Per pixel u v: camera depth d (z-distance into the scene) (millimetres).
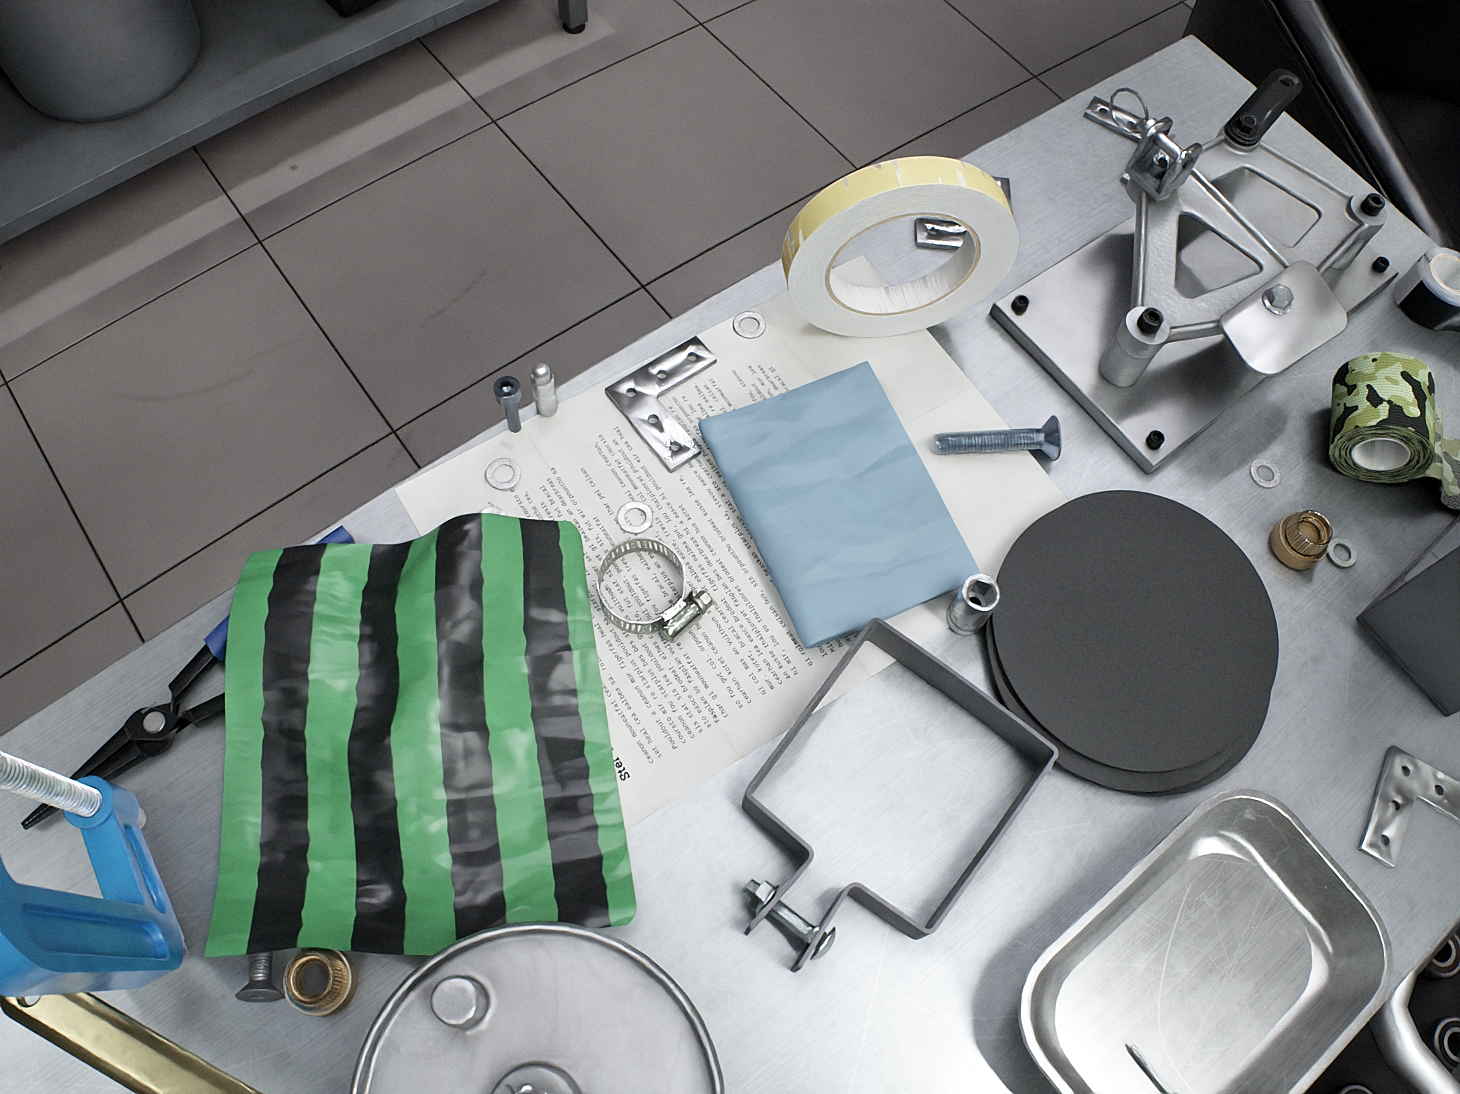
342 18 1696
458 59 1902
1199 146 578
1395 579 573
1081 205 665
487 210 1765
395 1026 412
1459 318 633
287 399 1602
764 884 473
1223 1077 457
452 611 498
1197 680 532
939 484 578
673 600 542
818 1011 471
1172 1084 455
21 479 1522
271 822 484
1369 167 1018
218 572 1487
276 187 1761
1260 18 1086
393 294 1688
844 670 534
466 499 556
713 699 524
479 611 503
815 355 605
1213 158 628
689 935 481
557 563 537
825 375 600
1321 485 597
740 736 518
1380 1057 866
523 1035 415
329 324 1659
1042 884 500
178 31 1565
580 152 1828
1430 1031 870
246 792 486
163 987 454
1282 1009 470
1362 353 637
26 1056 438
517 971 424
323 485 1550
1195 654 537
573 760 505
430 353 1649
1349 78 1023
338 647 503
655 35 1956
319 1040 451
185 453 1555
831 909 468
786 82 1928
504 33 1935
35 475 1526
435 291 1695
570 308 1697
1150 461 582
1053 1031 461
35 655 1423
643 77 1910
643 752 511
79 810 421
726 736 517
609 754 508
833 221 517
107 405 1579
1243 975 475
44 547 1483
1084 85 1987
